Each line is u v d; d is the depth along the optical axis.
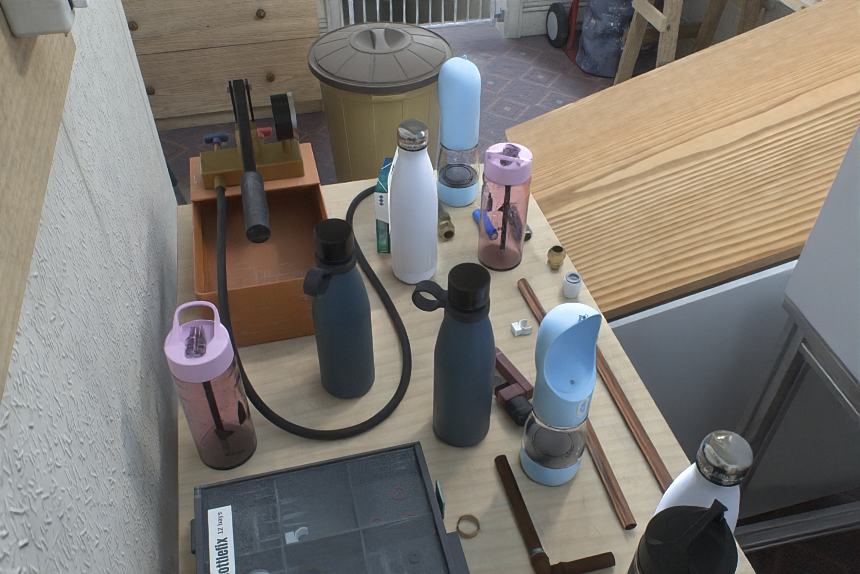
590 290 1.255
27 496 0.516
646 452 0.918
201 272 1.073
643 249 1.269
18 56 0.605
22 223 0.549
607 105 1.579
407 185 1.029
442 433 0.925
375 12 7.827
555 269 1.182
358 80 2.273
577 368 0.814
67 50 0.770
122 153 1.059
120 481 0.761
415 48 2.365
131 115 1.184
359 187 1.342
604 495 0.887
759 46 1.509
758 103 1.397
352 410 0.978
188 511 0.870
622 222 1.331
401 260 1.119
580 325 0.800
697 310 1.199
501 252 1.147
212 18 2.744
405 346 1.044
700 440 1.452
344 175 2.598
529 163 1.056
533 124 1.640
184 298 1.131
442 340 0.830
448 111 1.178
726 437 0.628
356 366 0.948
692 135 1.411
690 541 0.558
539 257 1.203
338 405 0.983
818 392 1.377
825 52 1.418
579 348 0.817
